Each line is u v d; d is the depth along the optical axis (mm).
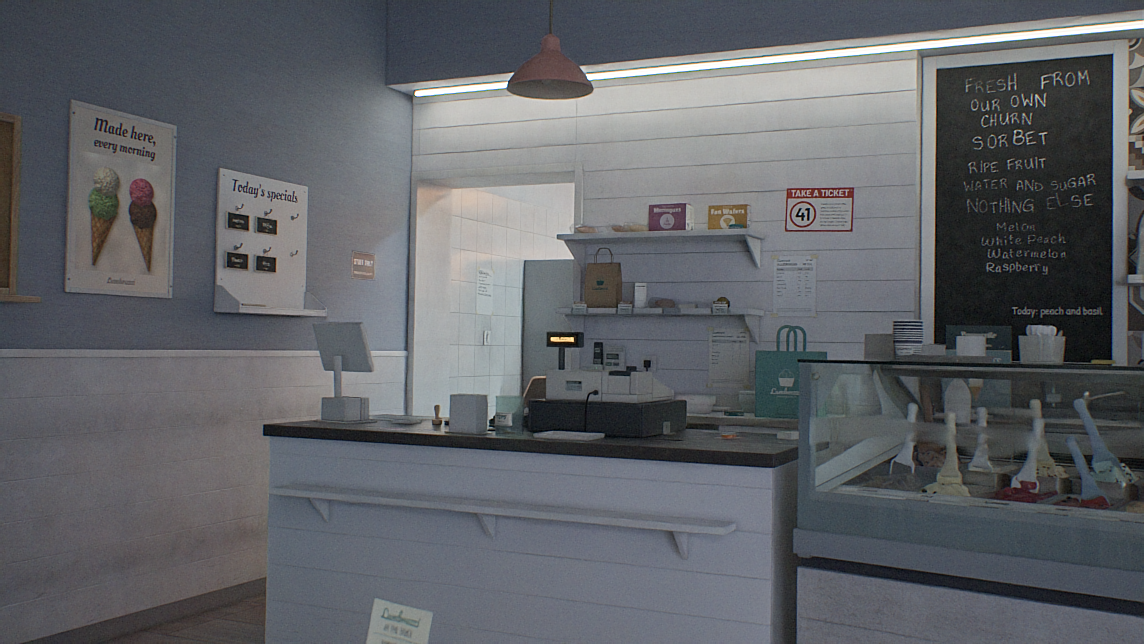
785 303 5426
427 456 3515
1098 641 2546
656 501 3185
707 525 3008
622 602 3219
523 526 3363
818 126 5389
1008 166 5165
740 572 3073
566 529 3302
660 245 5716
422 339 6397
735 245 5547
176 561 4726
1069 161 5056
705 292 5605
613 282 5609
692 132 5662
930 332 5274
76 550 4256
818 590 2970
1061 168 5069
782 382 4908
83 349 4276
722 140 5593
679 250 5671
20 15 4028
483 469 3428
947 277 5264
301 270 5458
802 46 5194
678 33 5414
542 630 3325
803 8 5155
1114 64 4976
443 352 6608
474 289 7043
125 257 4466
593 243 5834
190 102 4797
